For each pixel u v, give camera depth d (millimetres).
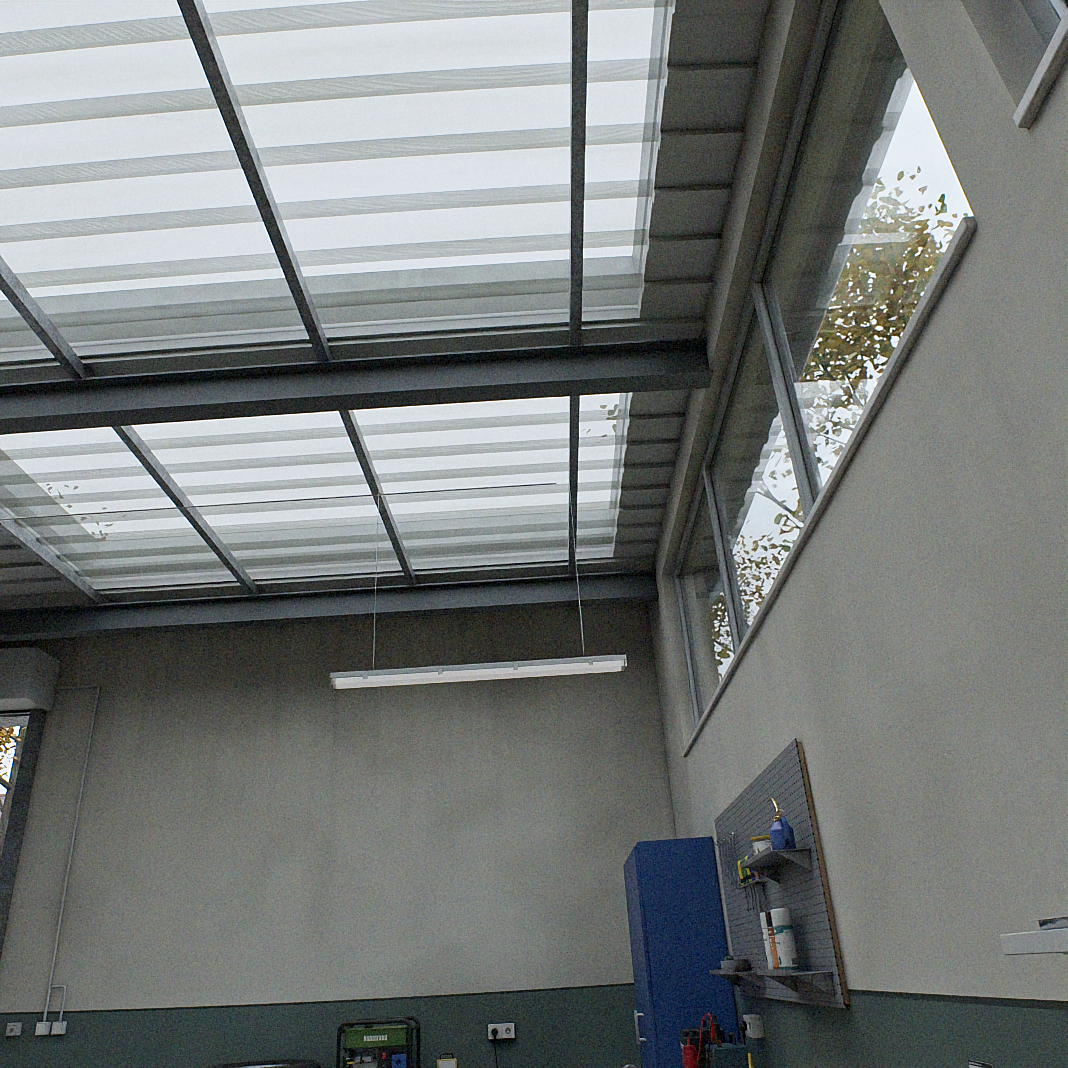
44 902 5759
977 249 1505
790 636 2845
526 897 5719
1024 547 1422
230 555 5617
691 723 5331
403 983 5493
